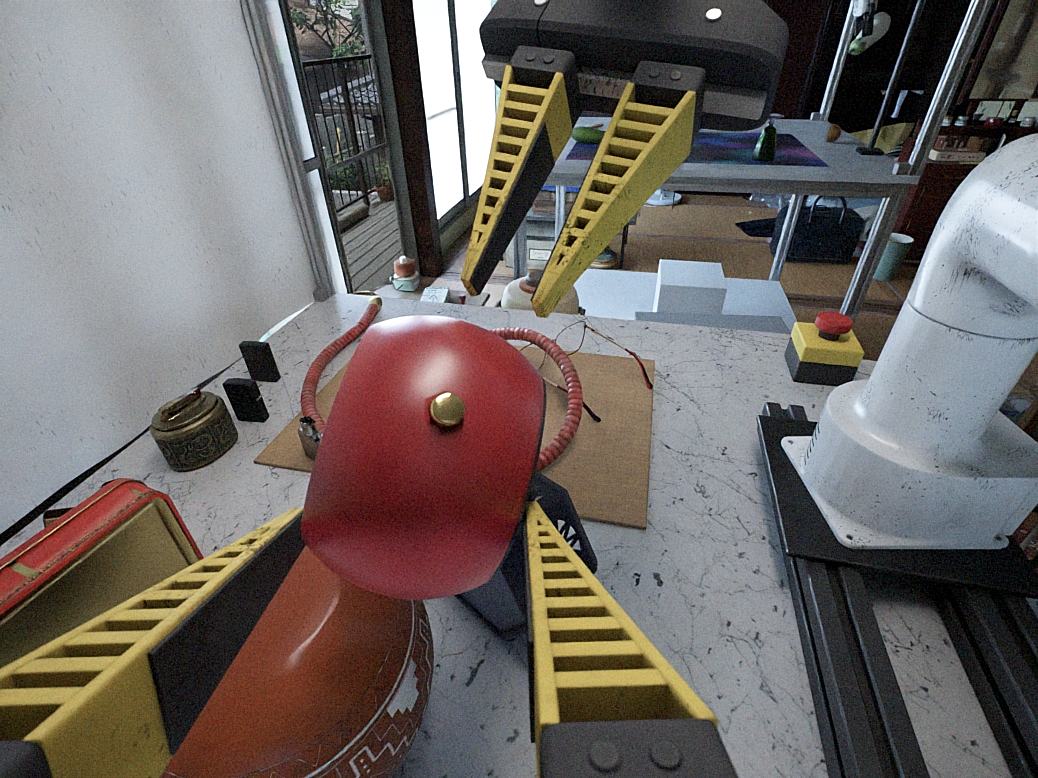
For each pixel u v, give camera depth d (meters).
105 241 0.547
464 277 0.201
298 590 0.275
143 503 0.364
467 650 0.387
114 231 0.555
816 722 0.344
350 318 0.834
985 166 0.308
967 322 0.324
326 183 2.145
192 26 0.612
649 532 0.474
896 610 0.407
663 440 0.578
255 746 0.231
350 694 0.252
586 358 0.714
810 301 2.794
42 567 0.318
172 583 0.124
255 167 0.729
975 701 0.352
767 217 3.996
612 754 0.072
